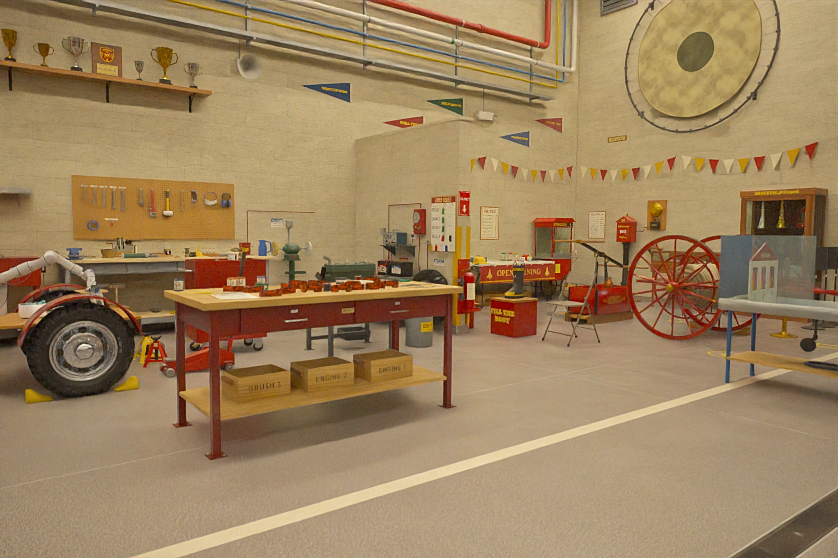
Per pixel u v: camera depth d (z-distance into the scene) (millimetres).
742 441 3631
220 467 3165
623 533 2502
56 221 6873
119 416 4018
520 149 11267
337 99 8918
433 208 7661
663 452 3437
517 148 11218
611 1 11433
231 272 5987
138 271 6898
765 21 9289
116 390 4627
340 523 2568
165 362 5518
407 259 8180
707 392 4754
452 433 3732
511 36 10699
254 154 8213
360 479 3027
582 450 3458
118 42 7138
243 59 7683
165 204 7542
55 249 6885
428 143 7726
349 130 9070
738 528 2553
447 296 4234
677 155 10477
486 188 10812
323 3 8689
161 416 4025
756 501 2814
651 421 4005
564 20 11658
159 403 4328
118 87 7168
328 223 8954
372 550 2352
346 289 3771
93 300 5035
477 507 2728
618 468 3196
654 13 10765
